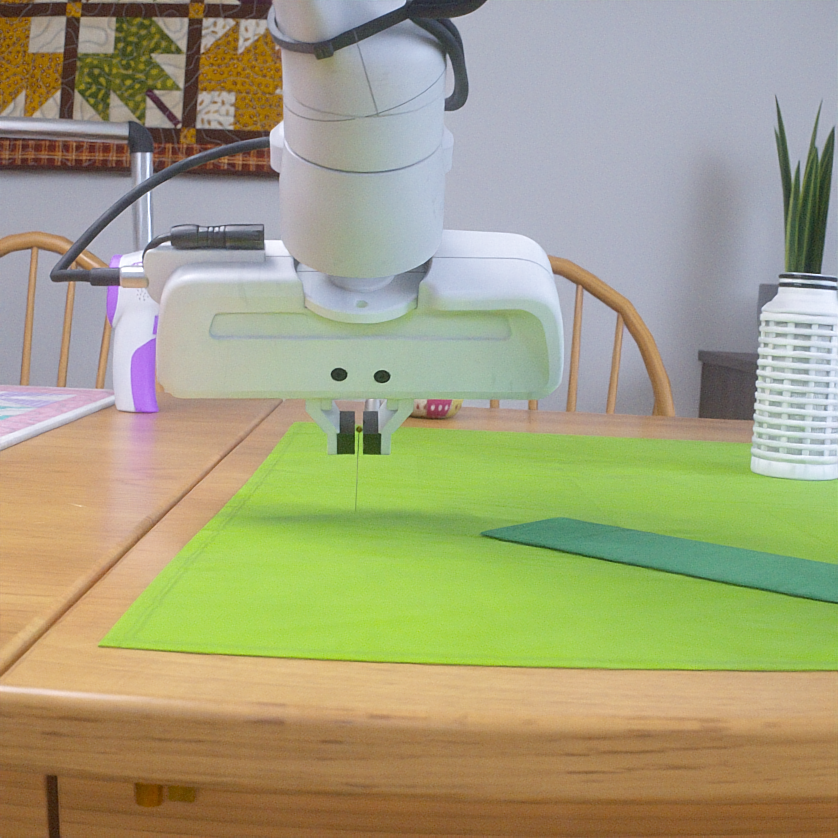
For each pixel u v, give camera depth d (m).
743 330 2.506
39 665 0.371
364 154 0.513
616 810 0.434
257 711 0.351
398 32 0.494
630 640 0.438
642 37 2.443
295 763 0.351
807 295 0.884
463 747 0.352
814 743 0.355
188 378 0.608
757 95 2.461
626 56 2.446
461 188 2.462
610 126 2.459
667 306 2.497
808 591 0.515
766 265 2.495
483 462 0.901
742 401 2.181
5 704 0.347
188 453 0.871
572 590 0.512
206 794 0.428
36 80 2.367
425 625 0.446
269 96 2.391
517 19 2.433
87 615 0.433
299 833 0.431
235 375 0.609
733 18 2.444
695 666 0.407
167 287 0.577
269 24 0.501
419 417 1.205
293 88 0.509
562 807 0.433
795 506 0.762
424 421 1.180
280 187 0.553
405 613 0.461
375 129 0.506
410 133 0.514
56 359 2.469
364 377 0.614
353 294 0.581
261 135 2.399
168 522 0.615
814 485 0.862
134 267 0.585
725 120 2.464
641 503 0.748
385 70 0.491
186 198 2.447
